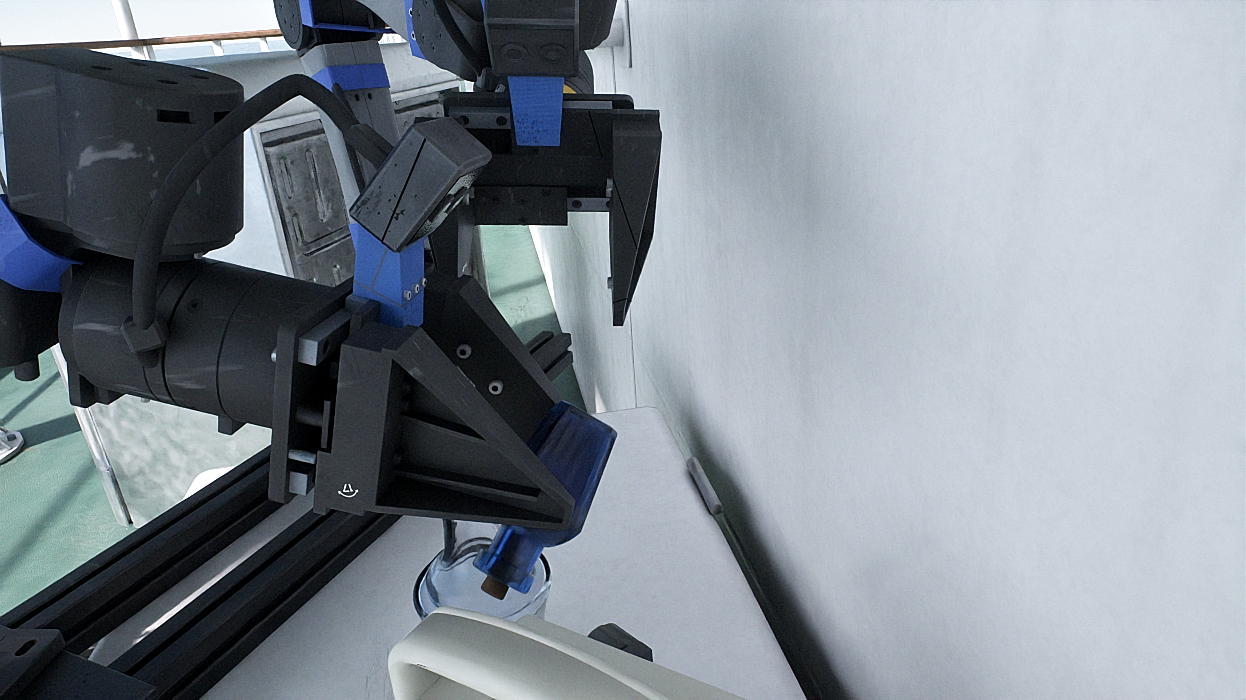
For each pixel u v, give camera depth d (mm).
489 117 415
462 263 401
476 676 239
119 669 491
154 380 299
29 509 1890
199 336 292
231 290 300
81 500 1911
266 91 268
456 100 415
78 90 260
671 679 299
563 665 238
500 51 364
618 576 601
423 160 268
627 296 390
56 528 1806
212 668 522
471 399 285
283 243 1315
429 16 514
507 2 347
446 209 291
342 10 688
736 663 513
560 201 446
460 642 252
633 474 731
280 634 568
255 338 292
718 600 569
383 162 271
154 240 258
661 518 665
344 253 1491
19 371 304
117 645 569
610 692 230
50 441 2215
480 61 464
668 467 738
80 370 309
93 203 273
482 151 297
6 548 1746
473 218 446
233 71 1264
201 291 298
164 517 646
